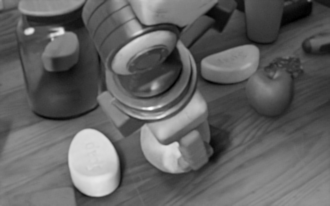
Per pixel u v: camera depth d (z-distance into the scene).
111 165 0.538
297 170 0.565
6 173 0.572
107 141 0.574
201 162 0.497
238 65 0.713
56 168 0.579
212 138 0.618
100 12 0.298
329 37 0.775
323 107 0.667
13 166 0.582
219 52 0.800
